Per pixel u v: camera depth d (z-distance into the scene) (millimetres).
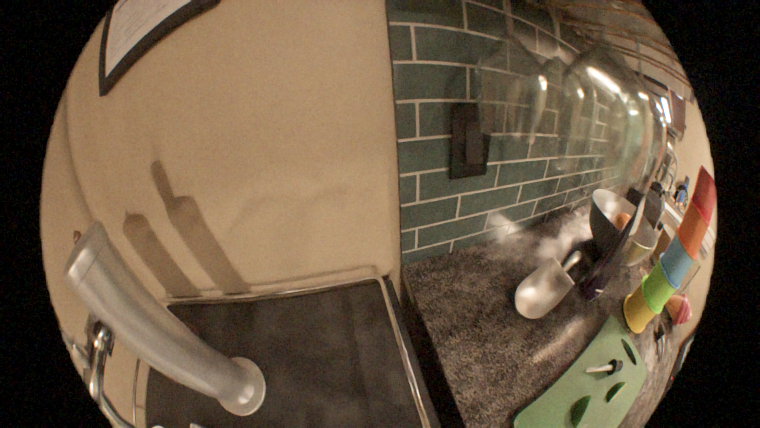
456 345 256
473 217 367
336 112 233
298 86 204
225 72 166
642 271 217
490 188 337
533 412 133
